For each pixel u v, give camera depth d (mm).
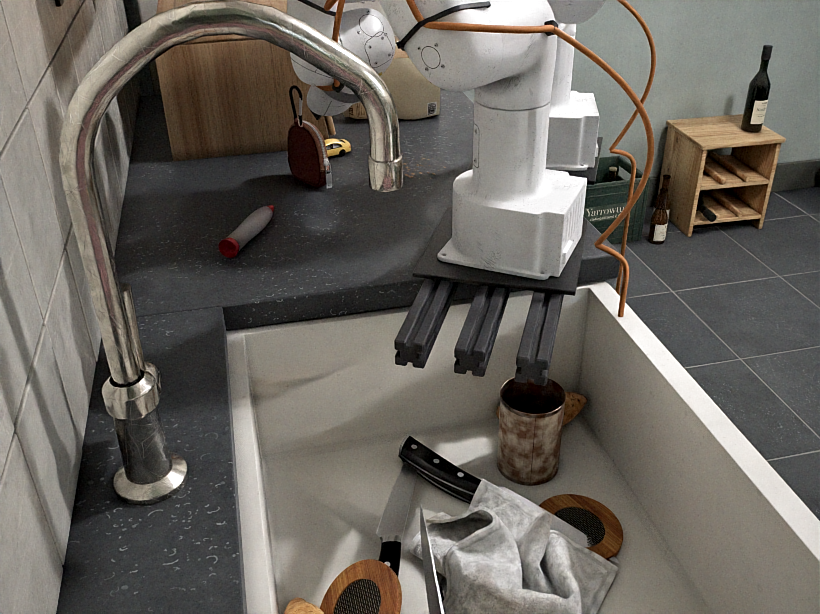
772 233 3060
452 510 952
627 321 943
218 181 1222
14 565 492
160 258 1015
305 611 775
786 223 3131
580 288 1010
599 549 885
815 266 2839
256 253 1023
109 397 614
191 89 1243
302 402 1000
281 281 961
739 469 736
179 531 630
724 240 3017
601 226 2945
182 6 500
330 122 1321
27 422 558
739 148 3149
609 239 2980
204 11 499
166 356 832
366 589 803
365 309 962
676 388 834
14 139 626
